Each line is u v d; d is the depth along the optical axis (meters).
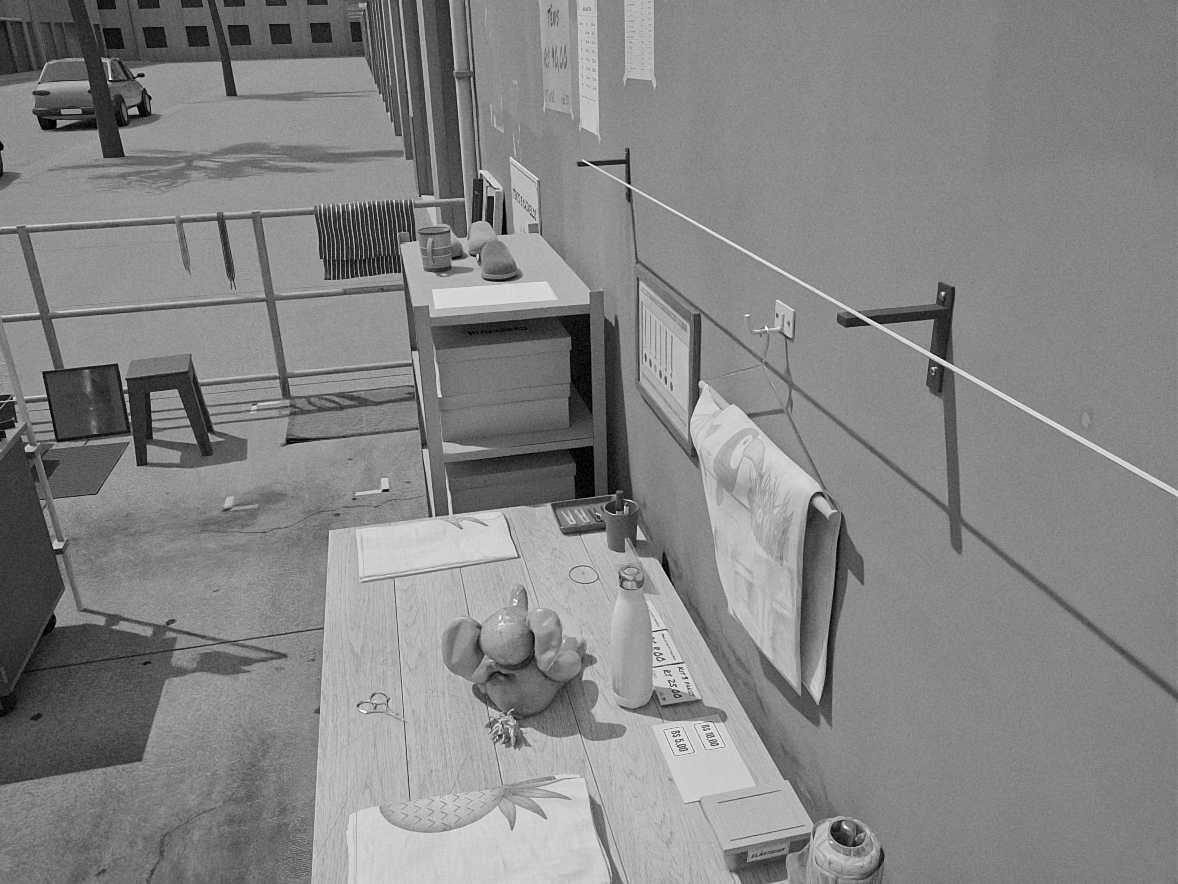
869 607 1.178
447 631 1.547
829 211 1.162
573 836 1.302
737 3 1.367
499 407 2.419
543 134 2.984
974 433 0.920
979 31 0.844
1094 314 0.746
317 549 3.644
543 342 2.371
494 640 1.522
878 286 1.067
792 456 1.358
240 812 2.421
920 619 1.060
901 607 1.099
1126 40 0.684
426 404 2.288
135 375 4.284
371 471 4.278
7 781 2.543
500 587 1.971
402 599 1.938
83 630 3.184
